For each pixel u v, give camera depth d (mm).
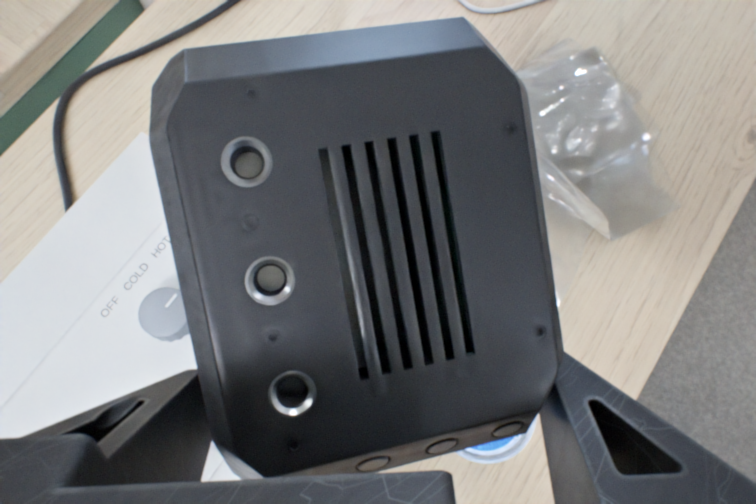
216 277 93
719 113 348
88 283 279
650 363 302
